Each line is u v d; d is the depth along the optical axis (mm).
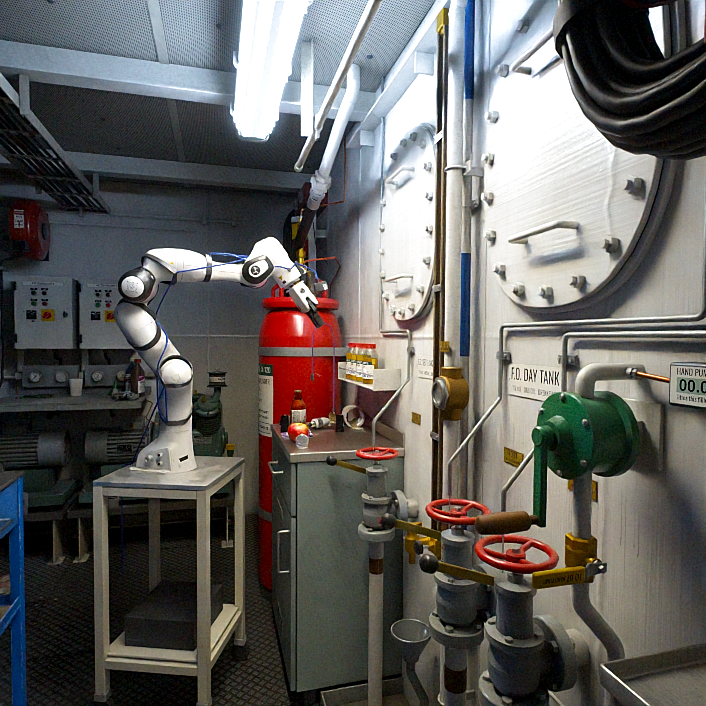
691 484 711
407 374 1713
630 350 814
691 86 339
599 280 840
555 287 948
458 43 1208
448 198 1230
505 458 1162
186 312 3469
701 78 331
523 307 1072
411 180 1639
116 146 2701
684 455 721
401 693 1803
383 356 2008
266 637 2141
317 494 1711
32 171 2492
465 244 1272
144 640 1705
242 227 3546
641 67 384
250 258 1765
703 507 693
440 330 1347
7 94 1668
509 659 860
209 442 3129
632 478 811
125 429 3062
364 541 1762
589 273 862
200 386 3512
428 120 1579
